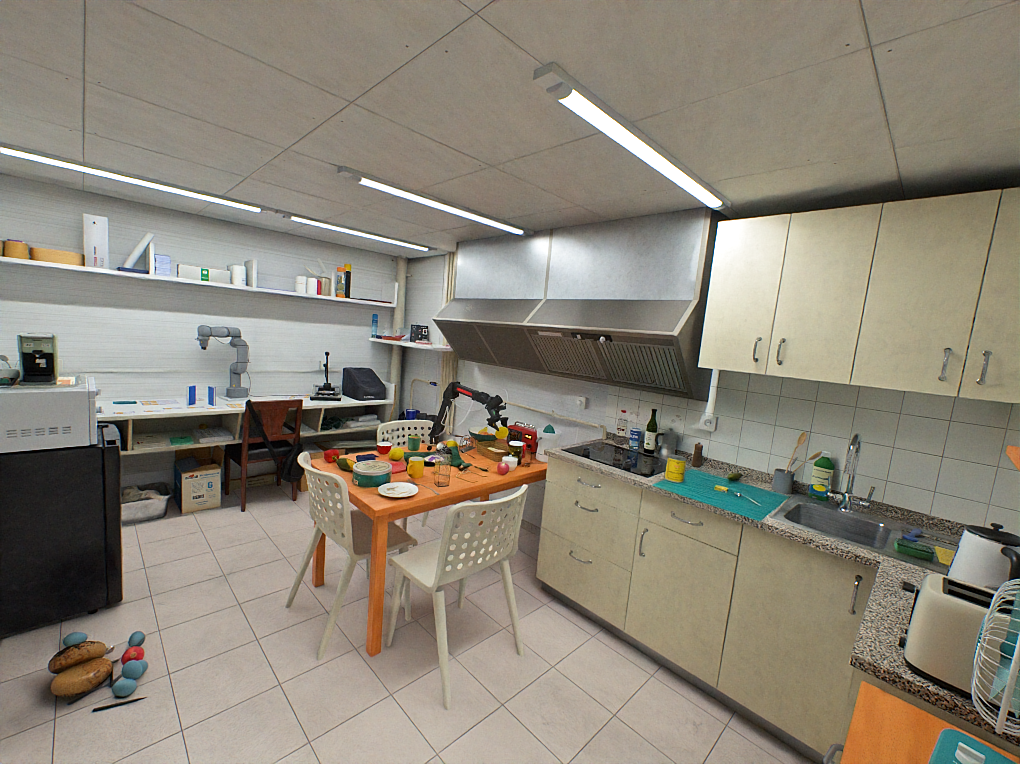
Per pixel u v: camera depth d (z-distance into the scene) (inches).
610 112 50.57
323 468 90.91
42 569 76.67
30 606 76.30
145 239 118.45
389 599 95.46
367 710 67.82
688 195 77.30
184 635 79.91
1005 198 55.70
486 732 65.86
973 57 37.45
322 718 65.80
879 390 74.32
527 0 35.43
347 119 59.37
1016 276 55.19
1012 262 55.40
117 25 43.31
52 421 75.10
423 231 125.96
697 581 75.00
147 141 74.03
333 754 60.53
